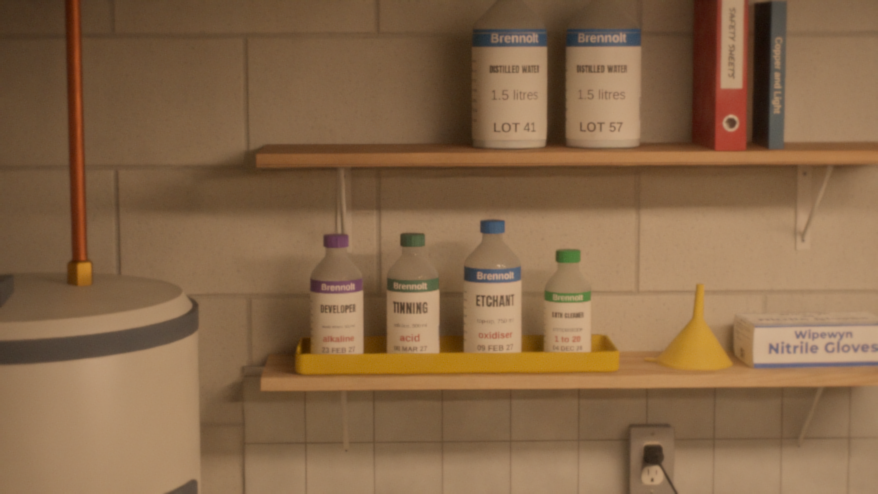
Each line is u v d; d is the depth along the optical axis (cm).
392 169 276.0
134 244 276.2
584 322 266.8
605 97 259.1
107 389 228.3
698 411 281.3
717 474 282.6
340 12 272.8
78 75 242.3
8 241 275.6
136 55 272.7
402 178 276.2
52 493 225.6
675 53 275.1
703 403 281.2
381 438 280.3
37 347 222.6
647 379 260.7
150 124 274.0
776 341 264.8
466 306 266.1
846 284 280.2
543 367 261.8
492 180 276.6
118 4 271.7
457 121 275.4
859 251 279.7
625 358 274.1
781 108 259.0
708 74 260.8
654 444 277.3
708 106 261.0
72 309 230.9
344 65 273.8
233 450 280.6
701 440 281.9
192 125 274.2
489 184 276.7
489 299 263.4
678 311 280.0
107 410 228.6
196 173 275.2
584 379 260.5
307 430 279.8
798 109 276.7
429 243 277.5
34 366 222.9
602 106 259.2
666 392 280.8
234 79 273.6
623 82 259.4
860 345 265.9
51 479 225.4
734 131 256.0
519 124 259.3
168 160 274.8
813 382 261.5
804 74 276.0
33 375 223.0
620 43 258.5
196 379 247.7
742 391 281.1
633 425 279.6
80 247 244.9
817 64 275.9
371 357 260.9
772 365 265.2
